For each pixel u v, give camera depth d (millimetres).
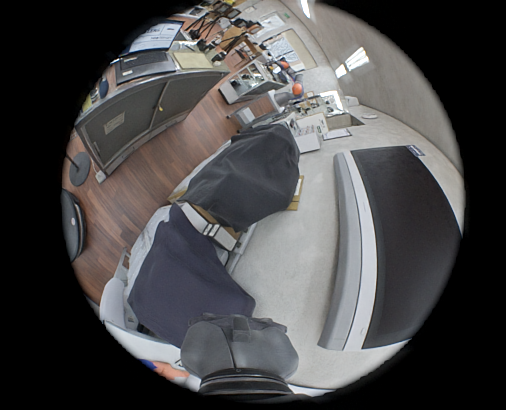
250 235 648
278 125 792
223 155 659
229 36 1136
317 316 245
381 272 178
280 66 1264
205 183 495
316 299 293
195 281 274
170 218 381
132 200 725
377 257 213
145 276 228
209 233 449
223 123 1774
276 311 317
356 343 81
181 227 407
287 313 296
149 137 798
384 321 79
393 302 98
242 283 462
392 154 386
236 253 600
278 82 1724
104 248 370
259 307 351
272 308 331
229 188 425
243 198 444
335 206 523
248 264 527
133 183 737
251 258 546
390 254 189
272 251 525
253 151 659
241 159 631
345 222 360
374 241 250
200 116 1400
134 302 140
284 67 1275
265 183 566
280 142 702
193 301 237
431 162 221
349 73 1313
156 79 248
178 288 242
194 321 79
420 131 340
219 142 1710
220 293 281
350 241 300
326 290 300
